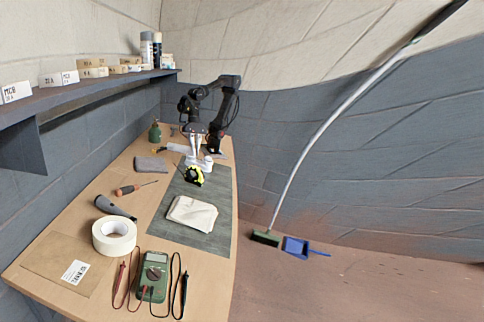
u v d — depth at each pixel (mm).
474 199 1139
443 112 1006
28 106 280
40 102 296
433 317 1088
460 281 1229
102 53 745
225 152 1085
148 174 950
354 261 1344
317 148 1179
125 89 1015
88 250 652
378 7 916
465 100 983
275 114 1185
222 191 803
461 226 1209
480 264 1292
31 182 650
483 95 972
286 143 1246
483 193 1122
